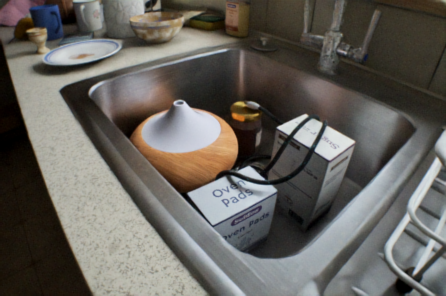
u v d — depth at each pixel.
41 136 0.334
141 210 0.244
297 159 0.387
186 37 0.712
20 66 0.553
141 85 0.524
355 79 0.510
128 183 0.266
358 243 0.222
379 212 0.247
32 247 1.171
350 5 0.540
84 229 0.224
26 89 0.452
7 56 0.618
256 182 0.348
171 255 0.209
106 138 0.328
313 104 0.542
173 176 0.422
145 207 0.243
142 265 0.201
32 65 0.556
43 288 1.020
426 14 0.437
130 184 0.265
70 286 1.040
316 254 0.209
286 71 0.566
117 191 0.262
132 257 0.206
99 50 0.612
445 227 0.235
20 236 1.213
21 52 0.641
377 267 0.204
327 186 0.383
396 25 0.486
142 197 0.252
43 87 0.458
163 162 0.423
